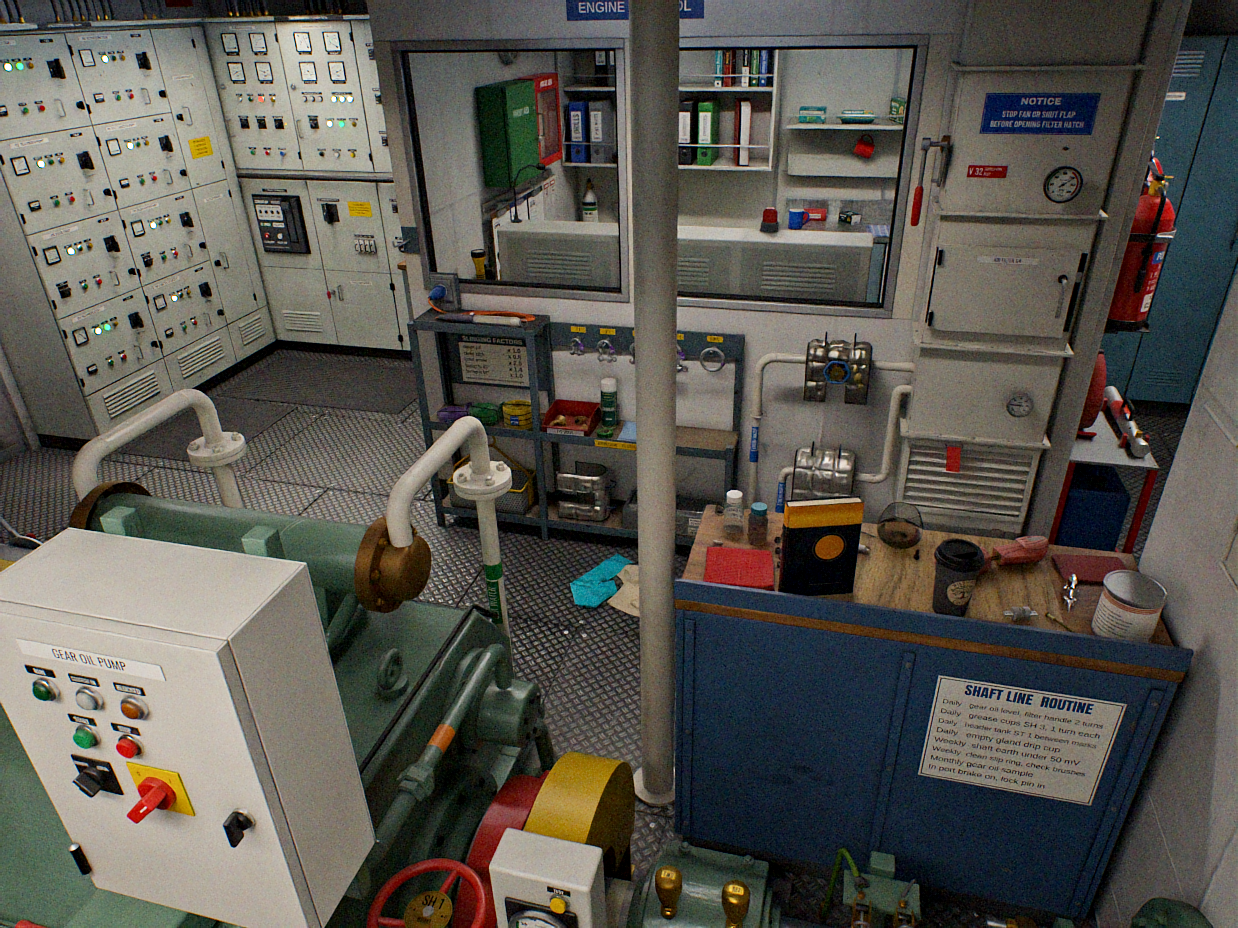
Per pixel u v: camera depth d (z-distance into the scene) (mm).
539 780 1882
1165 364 4317
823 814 2058
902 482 3049
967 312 2692
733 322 3143
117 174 4242
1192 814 1636
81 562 926
